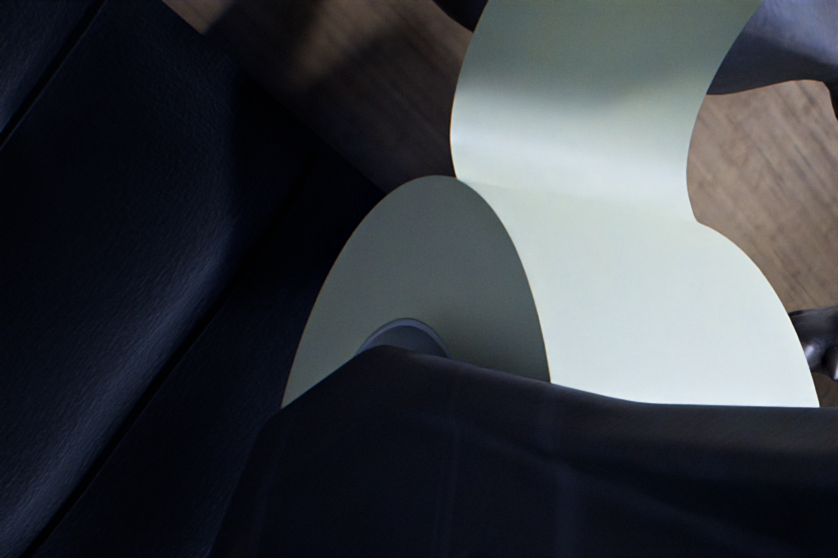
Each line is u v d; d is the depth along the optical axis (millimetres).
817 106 425
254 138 295
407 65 332
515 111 122
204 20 294
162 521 313
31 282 266
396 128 339
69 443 290
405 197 124
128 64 267
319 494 104
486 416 94
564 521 85
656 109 127
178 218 279
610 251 113
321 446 108
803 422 65
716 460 68
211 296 304
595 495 85
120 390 297
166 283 285
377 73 328
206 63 284
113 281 275
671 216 126
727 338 112
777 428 66
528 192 119
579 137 125
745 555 75
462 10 282
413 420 102
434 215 120
